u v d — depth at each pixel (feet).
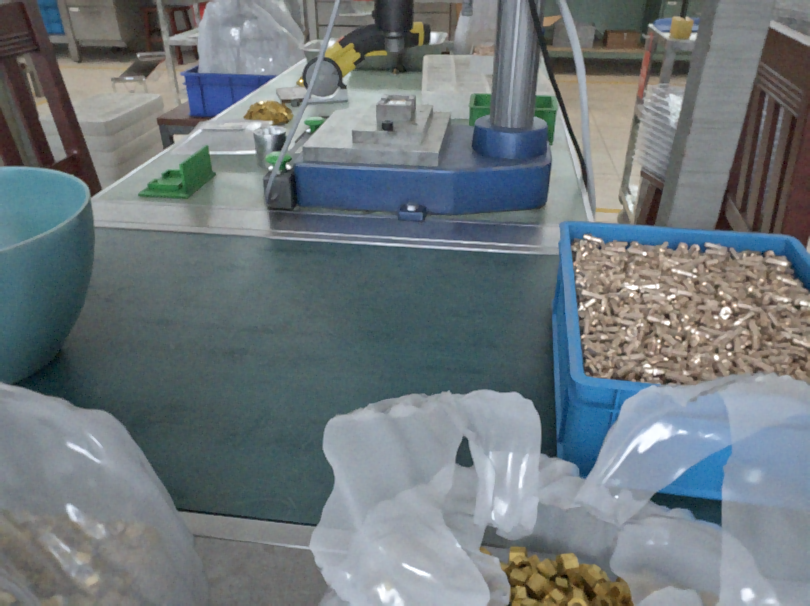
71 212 1.653
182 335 1.701
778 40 3.128
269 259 2.087
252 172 2.817
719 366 1.195
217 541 1.130
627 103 14.109
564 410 1.265
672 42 6.319
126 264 2.055
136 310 1.811
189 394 1.488
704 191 1.995
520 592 0.771
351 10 11.055
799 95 2.838
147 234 2.254
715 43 1.782
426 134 2.494
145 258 2.092
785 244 1.616
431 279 1.970
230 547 1.119
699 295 1.414
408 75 4.625
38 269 1.322
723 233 1.635
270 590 1.047
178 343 1.668
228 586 1.053
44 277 1.344
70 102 4.640
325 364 1.589
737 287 1.478
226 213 2.410
